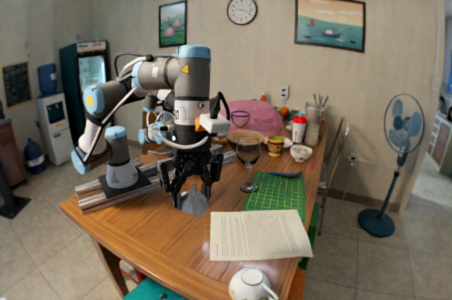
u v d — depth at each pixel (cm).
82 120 263.2
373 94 155.3
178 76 36.8
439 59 110.9
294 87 187.2
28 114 228.7
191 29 209.3
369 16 130.9
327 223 173.0
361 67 152.2
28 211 167.3
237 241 62.4
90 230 62.6
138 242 60.4
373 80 151.0
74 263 126.1
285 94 189.5
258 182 91.9
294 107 194.2
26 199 180.6
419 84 129.9
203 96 38.0
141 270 53.2
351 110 170.0
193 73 35.8
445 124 236.1
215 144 127.0
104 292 110.3
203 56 35.6
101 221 67.1
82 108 257.5
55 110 244.4
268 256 57.0
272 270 52.5
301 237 63.0
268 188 87.8
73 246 140.4
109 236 61.3
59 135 245.8
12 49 178.6
